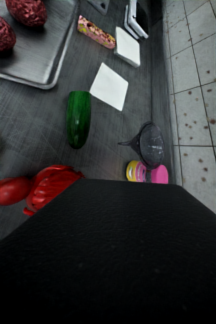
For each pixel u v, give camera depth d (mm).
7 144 190
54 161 228
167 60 568
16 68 219
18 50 228
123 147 354
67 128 231
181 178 361
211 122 353
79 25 327
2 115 194
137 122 426
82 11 372
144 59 577
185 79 464
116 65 422
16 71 218
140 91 487
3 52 198
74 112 234
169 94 495
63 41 292
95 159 285
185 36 538
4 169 182
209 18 479
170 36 610
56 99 257
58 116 252
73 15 321
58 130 245
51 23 287
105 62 388
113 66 410
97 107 325
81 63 323
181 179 360
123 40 452
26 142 207
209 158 329
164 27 670
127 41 470
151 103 523
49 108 244
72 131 227
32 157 207
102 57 384
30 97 226
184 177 356
